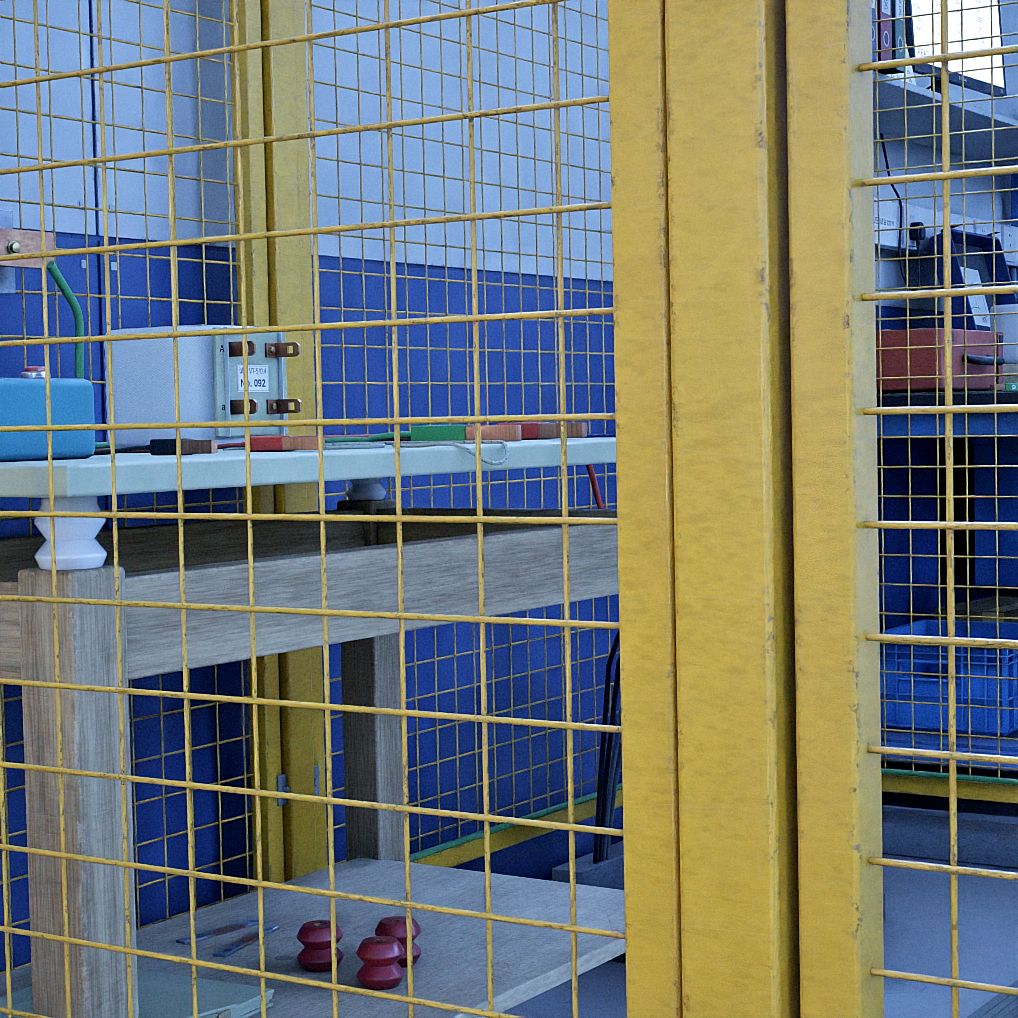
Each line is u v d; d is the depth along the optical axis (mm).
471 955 2015
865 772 877
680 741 905
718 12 875
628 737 931
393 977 1898
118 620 1128
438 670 3024
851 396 862
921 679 3654
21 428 1156
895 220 4375
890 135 4442
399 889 2304
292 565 1594
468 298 3084
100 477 1343
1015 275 5089
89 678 1391
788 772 892
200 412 1885
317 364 1039
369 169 2867
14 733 2302
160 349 1891
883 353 3531
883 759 3593
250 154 2494
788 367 888
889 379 3529
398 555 1017
